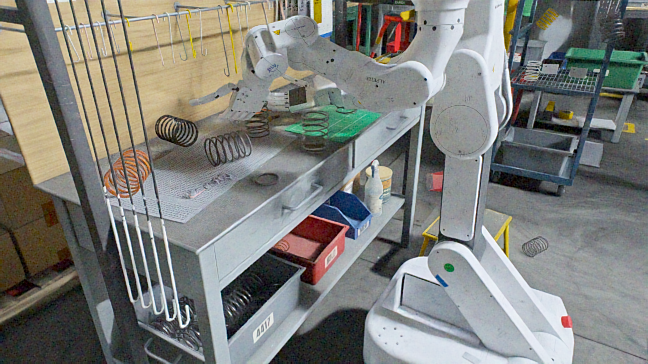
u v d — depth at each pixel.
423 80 0.846
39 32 0.778
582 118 3.858
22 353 1.781
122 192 1.073
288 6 1.722
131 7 1.222
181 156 1.259
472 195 1.179
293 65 1.015
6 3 0.975
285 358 1.736
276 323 1.462
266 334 1.421
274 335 1.453
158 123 1.321
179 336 1.347
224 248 0.985
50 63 0.804
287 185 1.109
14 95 1.027
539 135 3.047
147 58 1.300
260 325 1.373
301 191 1.225
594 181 3.041
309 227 1.903
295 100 1.432
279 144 1.335
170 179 1.133
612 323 1.903
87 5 0.710
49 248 2.039
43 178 1.125
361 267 2.228
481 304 1.258
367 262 2.263
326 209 1.943
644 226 2.555
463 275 1.249
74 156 0.883
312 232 1.906
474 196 1.178
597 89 2.474
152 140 1.374
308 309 1.556
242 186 1.104
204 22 1.453
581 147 2.632
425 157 3.405
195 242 0.893
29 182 1.898
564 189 2.943
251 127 1.362
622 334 1.851
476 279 1.232
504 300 1.244
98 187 0.942
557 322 1.416
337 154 1.365
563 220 2.610
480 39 1.005
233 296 1.425
